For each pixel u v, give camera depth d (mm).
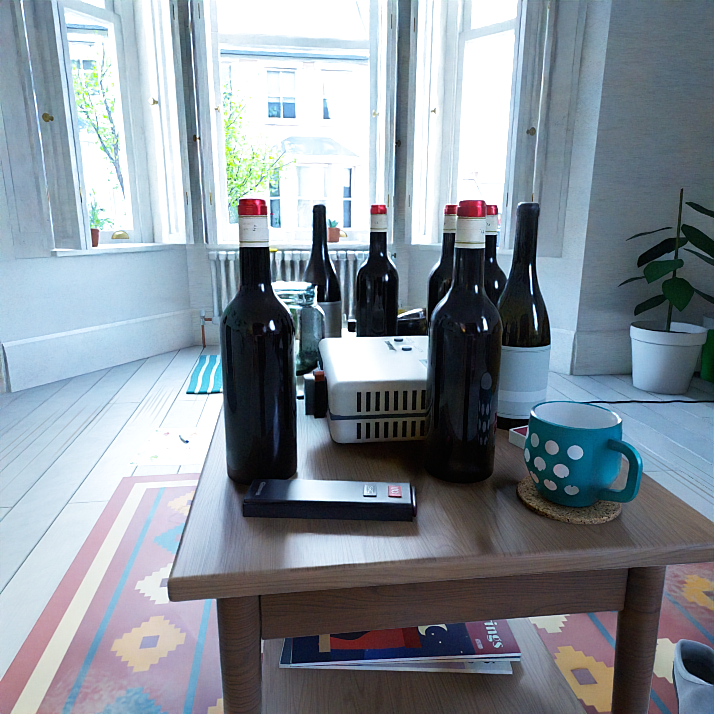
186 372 2650
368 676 738
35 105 2281
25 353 2371
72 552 1261
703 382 2550
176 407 2180
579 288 2570
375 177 3240
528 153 2553
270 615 538
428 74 2846
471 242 583
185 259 3078
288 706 694
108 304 2704
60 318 2507
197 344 3182
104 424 2005
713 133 2477
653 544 517
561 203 2564
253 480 590
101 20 2677
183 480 1583
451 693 714
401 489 572
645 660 590
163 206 2854
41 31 2188
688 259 2601
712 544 522
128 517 1394
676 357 2313
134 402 2237
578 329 2614
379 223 1021
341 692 714
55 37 2161
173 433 1925
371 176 3244
